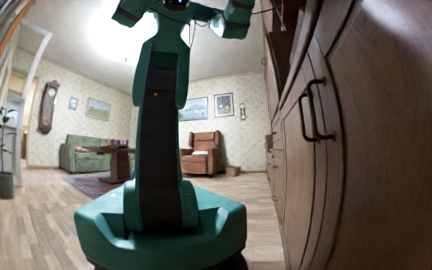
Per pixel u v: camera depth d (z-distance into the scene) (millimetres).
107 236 226
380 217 55
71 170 1912
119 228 277
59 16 947
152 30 2027
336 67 143
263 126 3354
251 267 452
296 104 402
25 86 686
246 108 3536
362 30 69
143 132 396
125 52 2471
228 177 2900
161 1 484
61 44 1538
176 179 383
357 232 81
